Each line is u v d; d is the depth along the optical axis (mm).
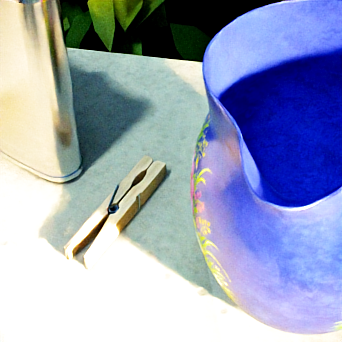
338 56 288
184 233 351
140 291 327
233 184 243
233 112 305
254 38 276
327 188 339
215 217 256
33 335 311
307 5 276
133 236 350
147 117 412
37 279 332
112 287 328
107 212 346
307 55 290
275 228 237
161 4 730
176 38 674
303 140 330
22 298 324
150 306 321
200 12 814
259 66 286
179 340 309
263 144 329
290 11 276
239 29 269
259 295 265
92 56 453
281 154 334
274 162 336
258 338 309
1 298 324
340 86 305
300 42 285
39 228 353
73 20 704
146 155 390
